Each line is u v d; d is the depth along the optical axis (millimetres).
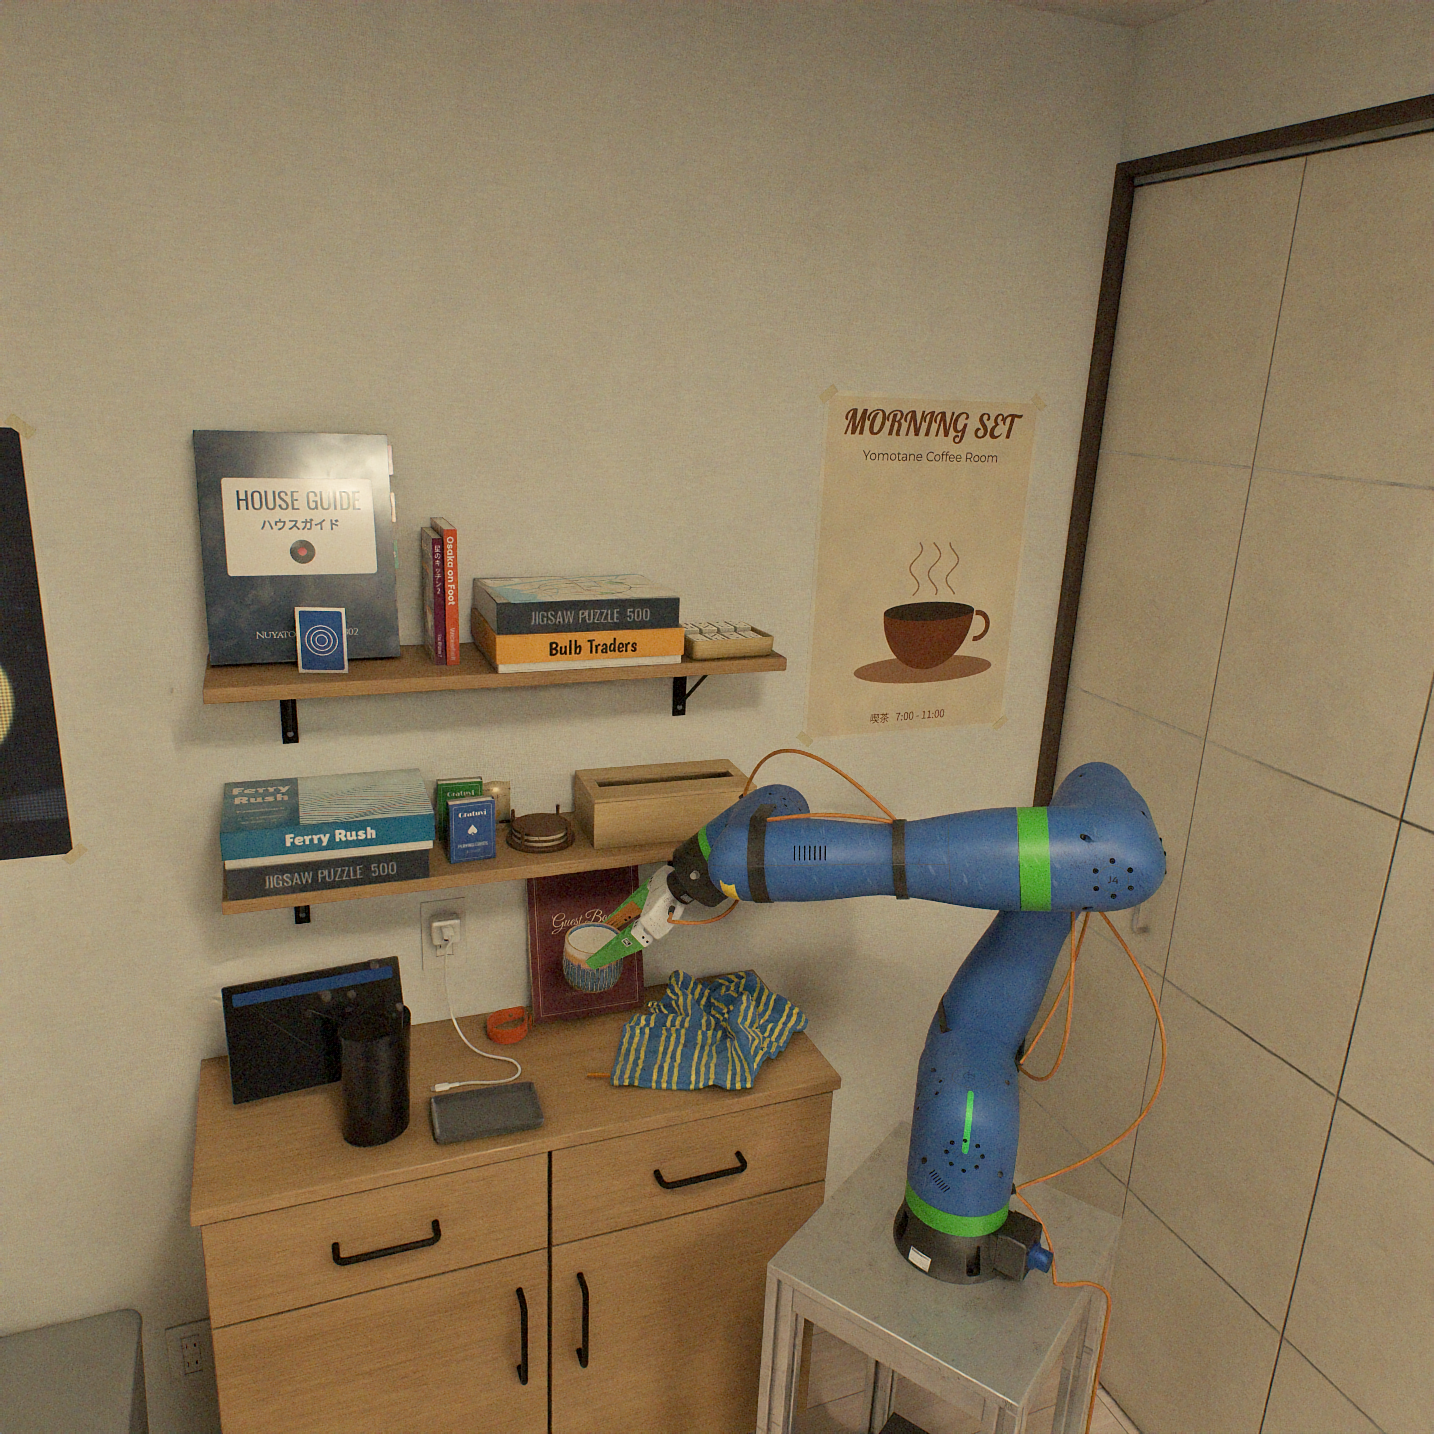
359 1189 1485
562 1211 1622
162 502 1497
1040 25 1765
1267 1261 1764
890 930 2162
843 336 1788
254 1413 1526
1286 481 1637
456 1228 1563
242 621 1493
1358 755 1557
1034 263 1878
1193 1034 1879
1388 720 1512
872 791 2055
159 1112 1727
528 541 1693
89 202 1376
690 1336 1782
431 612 1560
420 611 1662
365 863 1535
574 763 1821
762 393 1765
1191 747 1842
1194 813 1845
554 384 1643
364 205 1487
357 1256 1476
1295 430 1617
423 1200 1531
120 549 1494
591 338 1644
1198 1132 1883
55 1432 1560
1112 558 1985
